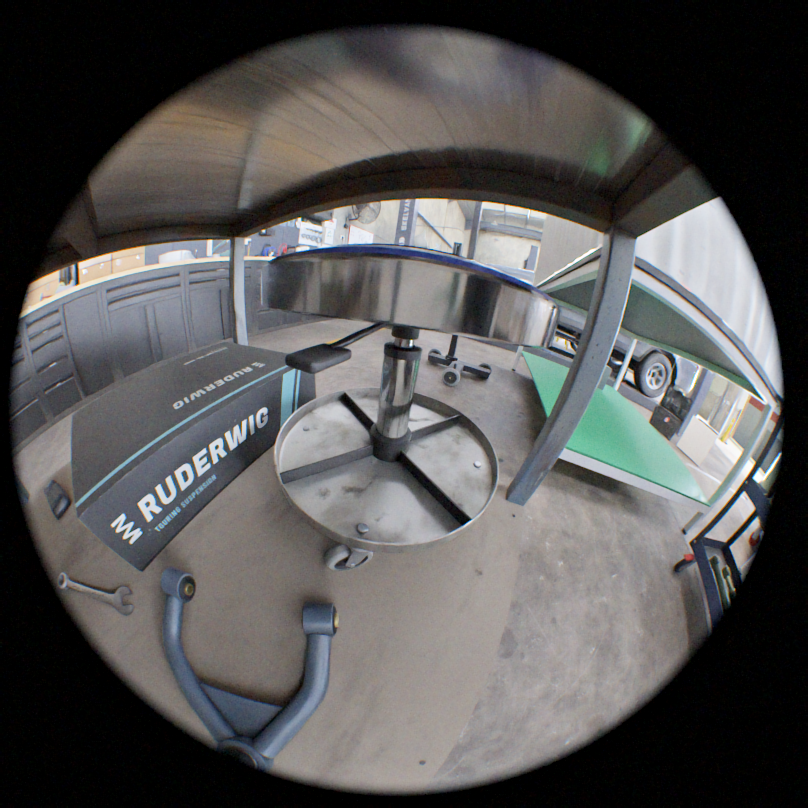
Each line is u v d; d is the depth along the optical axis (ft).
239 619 0.577
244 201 1.093
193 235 1.281
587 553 1.576
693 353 1.781
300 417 1.390
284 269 0.388
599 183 0.383
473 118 0.325
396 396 1.015
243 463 1.361
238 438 1.279
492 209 25.688
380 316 0.373
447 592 0.904
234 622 0.553
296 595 0.786
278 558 0.935
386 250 0.326
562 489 2.470
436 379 5.226
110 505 0.394
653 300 1.355
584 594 1.174
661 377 6.494
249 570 0.822
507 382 5.883
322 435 1.308
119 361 2.812
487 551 1.128
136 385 1.116
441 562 1.064
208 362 1.655
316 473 1.040
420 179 0.856
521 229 28.730
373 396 1.800
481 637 0.669
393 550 0.728
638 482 1.683
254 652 0.463
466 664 0.548
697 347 1.395
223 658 0.368
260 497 1.246
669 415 4.754
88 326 1.616
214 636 0.443
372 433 1.177
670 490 1.403
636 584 1.031
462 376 5.683
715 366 1.209
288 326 8.525
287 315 8.235
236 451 1.277
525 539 1.835
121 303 2.355
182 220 0.997
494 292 0.347
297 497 0.902
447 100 0.253
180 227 1.094
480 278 0.331
